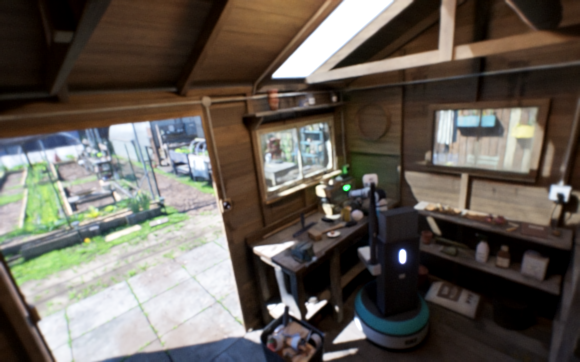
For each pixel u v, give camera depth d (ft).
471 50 4.826
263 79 6.363
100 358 7.484
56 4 1.272
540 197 6.526
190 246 13.210
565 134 5.904
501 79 6.420
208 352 7.317
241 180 7.066
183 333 8.044
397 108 8.249
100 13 1.126
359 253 7.256
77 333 8.454
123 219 16.670
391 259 6.369
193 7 3.687
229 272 10.777
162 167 32.992
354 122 9.206
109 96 4.691
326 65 7.247
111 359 7.417
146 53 4.222
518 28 5.960
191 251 12.686
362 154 9.866
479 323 7.373
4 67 3.460
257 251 6.912
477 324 7.349
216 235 14.056
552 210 6.320
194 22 3.968
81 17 1.163
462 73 6.946
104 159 27.540
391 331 6.614
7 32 3.020
